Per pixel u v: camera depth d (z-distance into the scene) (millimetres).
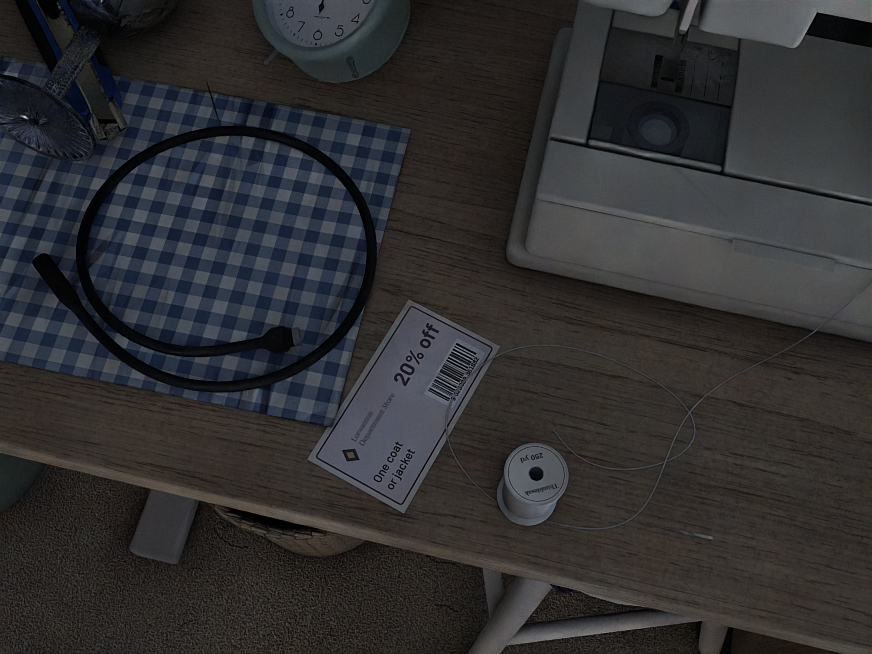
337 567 1236
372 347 548
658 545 506
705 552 506
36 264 553
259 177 590
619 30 524
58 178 586
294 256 569
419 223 582
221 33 636
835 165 493
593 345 552
